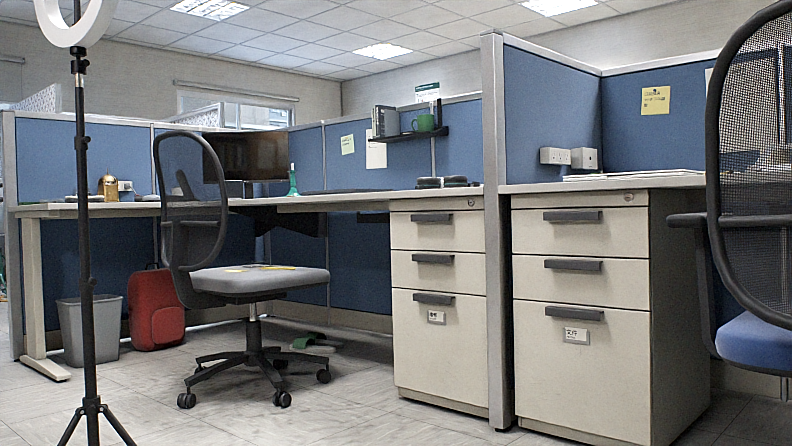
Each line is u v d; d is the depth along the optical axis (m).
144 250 3.242
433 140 2.861
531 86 1.890
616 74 2.248
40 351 2.606
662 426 1.557
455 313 1.902
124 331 3.159
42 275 2.864
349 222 3.284
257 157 3.403
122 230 3.154
